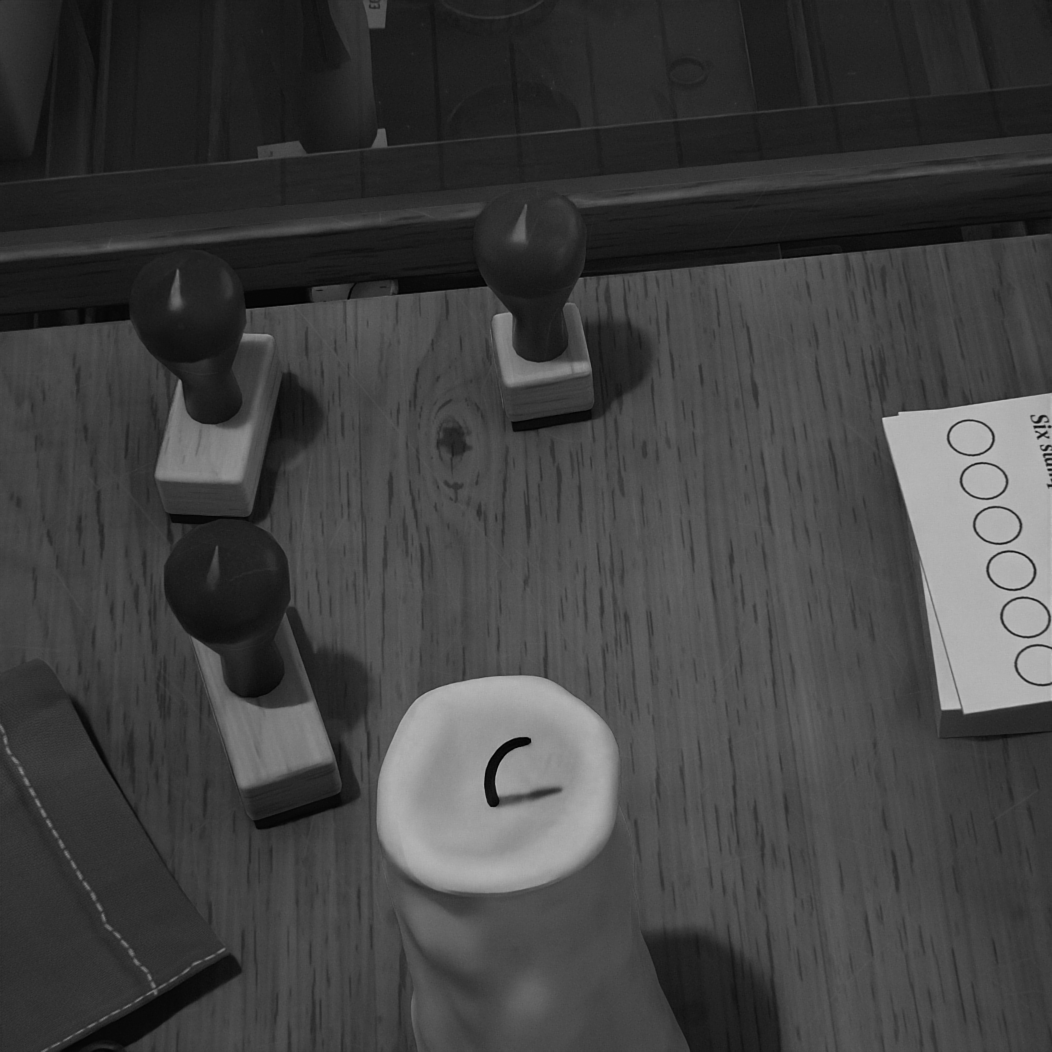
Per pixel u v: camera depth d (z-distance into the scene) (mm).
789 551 604
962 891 548
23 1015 532
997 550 583
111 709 590
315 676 592
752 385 635
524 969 453
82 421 643
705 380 637
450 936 443
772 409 630
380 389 643
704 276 658
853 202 691
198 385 602
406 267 700
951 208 695
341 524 618
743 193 685
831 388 633
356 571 609
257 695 565
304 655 596
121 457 635
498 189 684
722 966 541
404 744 446
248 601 530
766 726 576
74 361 655
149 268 585
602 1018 480
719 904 550
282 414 640
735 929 546
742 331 646
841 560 602
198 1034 540
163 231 688
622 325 650
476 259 593
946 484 595
